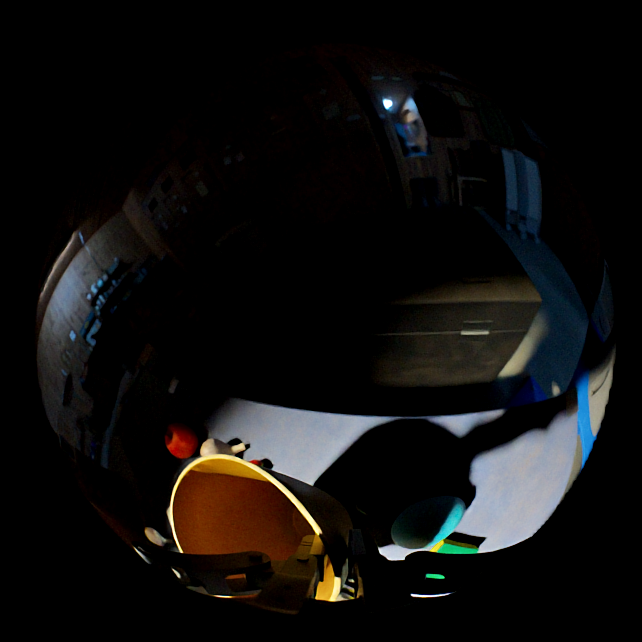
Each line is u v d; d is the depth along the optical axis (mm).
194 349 878
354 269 477
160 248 3325
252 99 748
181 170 1386
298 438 251
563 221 516
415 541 86
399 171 1266
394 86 676
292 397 1018
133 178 1574
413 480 166
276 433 267
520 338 315
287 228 2039
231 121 952
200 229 2177
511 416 152
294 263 622
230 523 115
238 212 1926
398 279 391
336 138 1075
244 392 1160
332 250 573
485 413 174
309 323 486
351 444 222
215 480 120
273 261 691
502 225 1207
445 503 108
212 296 721
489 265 322
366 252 508
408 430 207
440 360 476
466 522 99
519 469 104
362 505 167
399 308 369
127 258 2802
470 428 173
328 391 901
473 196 1533
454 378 538
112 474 880
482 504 105
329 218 1848
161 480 259
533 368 561
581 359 137
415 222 531
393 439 207
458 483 140
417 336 422
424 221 519
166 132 1048
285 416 281
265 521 146
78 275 1491
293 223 1973
